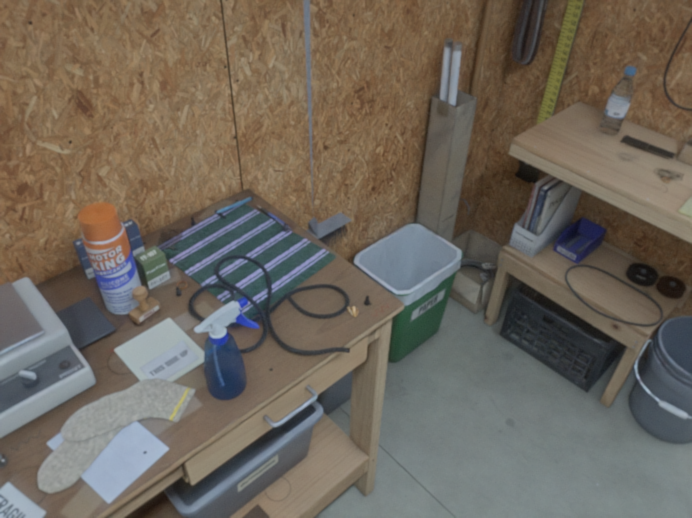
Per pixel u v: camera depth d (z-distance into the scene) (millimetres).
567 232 2221
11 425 1040
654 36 1815
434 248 2295
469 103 1969
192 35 1301
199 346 1219
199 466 1110
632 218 2139
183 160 1454
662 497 1935
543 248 2221
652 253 2140
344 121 1785
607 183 1707
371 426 1646
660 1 1760
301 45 1524
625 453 2053
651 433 2105
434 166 2128
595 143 1872
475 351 2384
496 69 2219
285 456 1624
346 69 1679
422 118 2054
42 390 1056
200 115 1421
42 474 994
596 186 1738
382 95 1845
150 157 1386
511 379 2282
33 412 1059
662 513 1894
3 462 1006
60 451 1026
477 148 2426
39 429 1067
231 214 1550
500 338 2438
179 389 1128
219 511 1531
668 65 1753
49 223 1295
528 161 1881
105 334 1201
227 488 1437
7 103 1113
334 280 1376
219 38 1351
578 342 2159
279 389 1143
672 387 1925
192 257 1420
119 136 1304
